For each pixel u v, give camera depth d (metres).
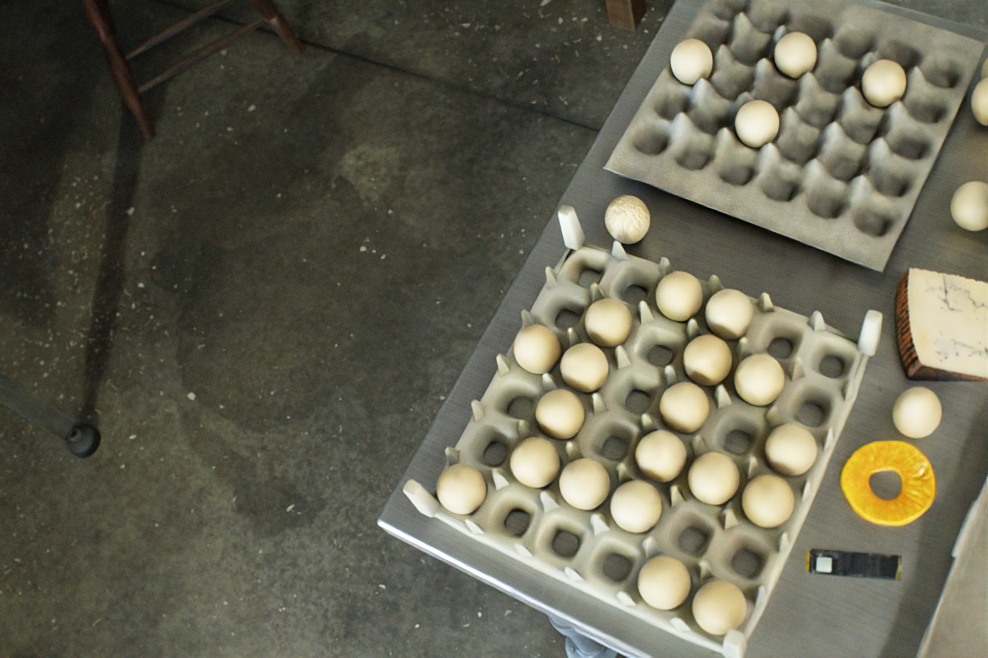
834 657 0.858
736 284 1.022
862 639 0.859
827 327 0.959
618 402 0.981
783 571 0.898
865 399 0.945
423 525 0.987
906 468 0.906
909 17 1.110
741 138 1.053
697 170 1.057
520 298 1.067
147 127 2.429
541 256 1.082
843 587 0.881
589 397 0.981
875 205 1.006
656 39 1.169
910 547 0.882
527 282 1.073
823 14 1.107
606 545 0.926
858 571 0.882
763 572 0.880
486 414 0.997
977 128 1.036
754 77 1.089
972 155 1.025
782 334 0.981
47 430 2.001
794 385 0.943
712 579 0.887
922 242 0.997
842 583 0.882
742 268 1.027
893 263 0.995
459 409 1.029
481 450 0.998
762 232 1.039
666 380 0.968
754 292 1.014
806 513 0.902
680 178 1.061
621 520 0.898
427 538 0.981
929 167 1.003
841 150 1.039
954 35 1.062
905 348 0.932
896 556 0.881
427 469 1.010
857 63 1.070
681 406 0.918
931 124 1.023
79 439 2.104
